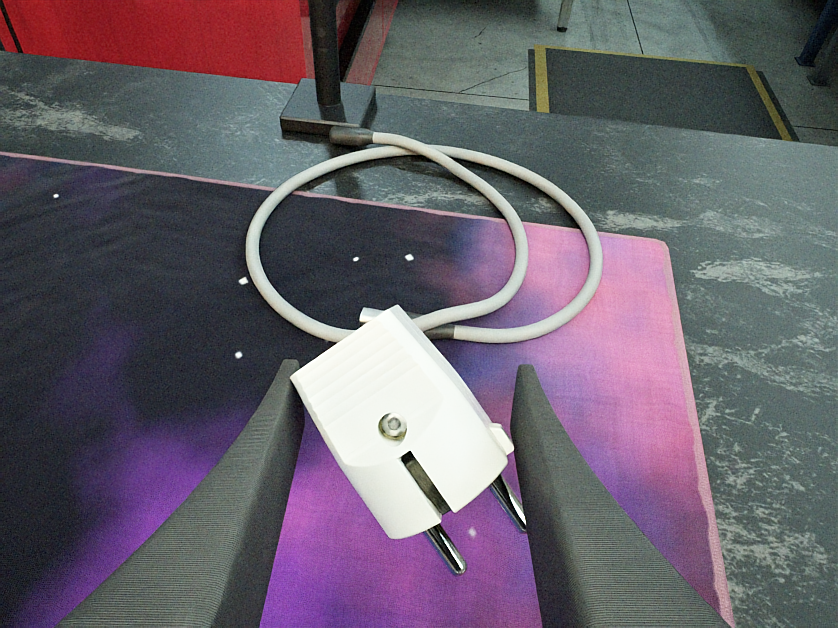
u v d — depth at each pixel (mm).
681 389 316
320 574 247
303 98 465
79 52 1180
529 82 2339
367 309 329
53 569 243
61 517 257
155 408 294
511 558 255
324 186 415
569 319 338
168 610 87
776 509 276
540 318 344
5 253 357
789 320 354
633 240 392
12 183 399
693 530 267
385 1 2047
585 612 89
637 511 271
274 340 324
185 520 101
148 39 1148
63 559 246
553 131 474
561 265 373
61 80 489
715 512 274
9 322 323
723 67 2484
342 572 248
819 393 320
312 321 324
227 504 104
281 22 1100
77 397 296
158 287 345
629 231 399
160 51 1163
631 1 2906
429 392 132
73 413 290
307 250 371
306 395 134
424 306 346
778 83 2437
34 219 377
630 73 2410
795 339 344
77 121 452
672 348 334
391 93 2237
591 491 109
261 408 127
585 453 289
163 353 315
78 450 277
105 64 508
